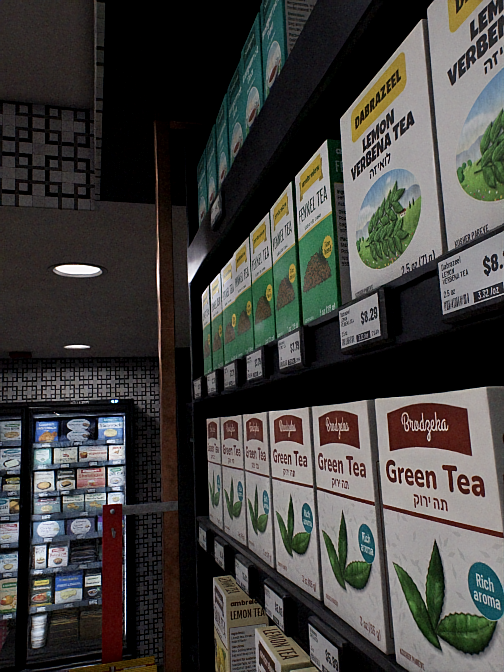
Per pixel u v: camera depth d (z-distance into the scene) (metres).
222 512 0.885
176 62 1.026
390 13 0.426
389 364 0.548
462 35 0.312
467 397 0.311
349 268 0.482
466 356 0.505
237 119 0.788
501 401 0.298
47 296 2.712
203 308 1.033
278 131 0.568
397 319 0.360
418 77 0.356
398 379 0.765
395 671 0.369
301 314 0.557
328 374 0.633
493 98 0.288
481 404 0.300
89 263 2.212
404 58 0.371
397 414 0.378
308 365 0.492
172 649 0.978
